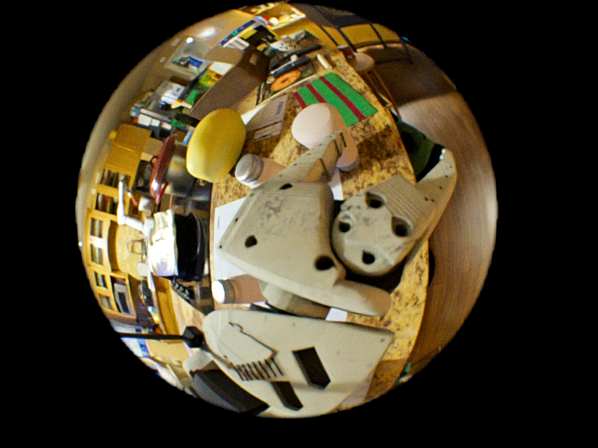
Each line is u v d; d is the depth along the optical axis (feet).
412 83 2.688
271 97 1.322
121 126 4.030
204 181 1.208
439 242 2.274
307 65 1.127
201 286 1.433
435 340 1.316
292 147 1.037
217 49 1.204
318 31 3.401
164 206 5.987
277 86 1.301
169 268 1.516
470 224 1.682
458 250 1.850
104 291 2.220
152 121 5.471
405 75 2.802
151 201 5.554
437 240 2.319
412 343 0.362
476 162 1.481
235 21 2.331
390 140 0.662
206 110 1.893
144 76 3.735
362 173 0.741
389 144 0.665
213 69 1.391
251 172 0.659
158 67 4.090
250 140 1.343
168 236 1.602
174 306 2.159
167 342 3.692
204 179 1.205
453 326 1.075
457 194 2.051
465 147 1.744
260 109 1.382
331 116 0.473
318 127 0.493
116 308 2.469
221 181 1.492
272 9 2.251
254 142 1.300
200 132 1.028
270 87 1.372
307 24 2.968
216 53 1.185
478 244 1.363
